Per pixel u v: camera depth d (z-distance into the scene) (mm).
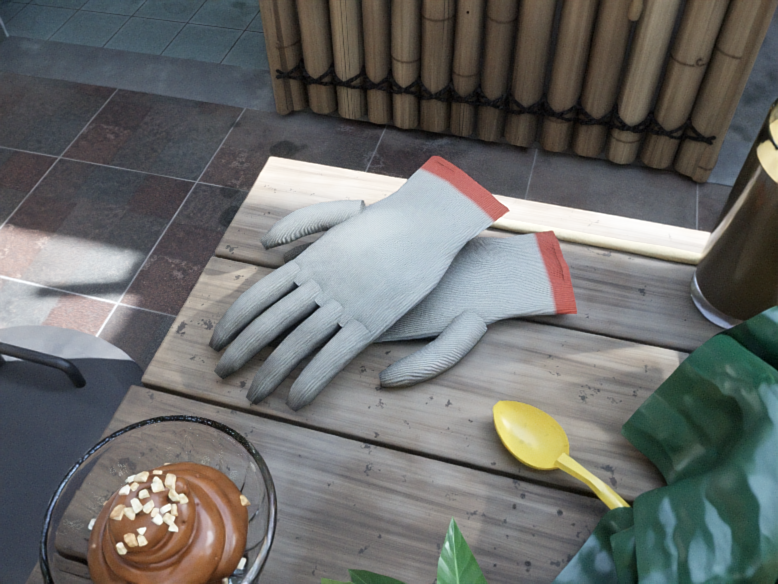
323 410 431
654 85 1615
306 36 1754
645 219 1704
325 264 457
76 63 2174
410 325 451
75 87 2102
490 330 465
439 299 457
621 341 457
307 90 1921
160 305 1577
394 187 551
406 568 371
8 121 2009
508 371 445
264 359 455
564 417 424
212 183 1821
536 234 493
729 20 1456
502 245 485
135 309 1572
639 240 511
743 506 314
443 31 1647
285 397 437
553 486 403
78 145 1932
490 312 453
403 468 406
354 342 421
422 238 454
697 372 371
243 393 440
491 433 419
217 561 304
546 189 1776
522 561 372
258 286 448
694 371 372
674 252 493
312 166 569
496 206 464
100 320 1555
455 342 435
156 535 285
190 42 2234
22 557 637
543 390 436
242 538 316
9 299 1599
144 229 1725
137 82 2100
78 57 2194
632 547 336
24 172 1869
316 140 1916
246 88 2065
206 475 330
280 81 1877
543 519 385
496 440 416
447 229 455
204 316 478
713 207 1723
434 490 398
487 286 462
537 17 1552
